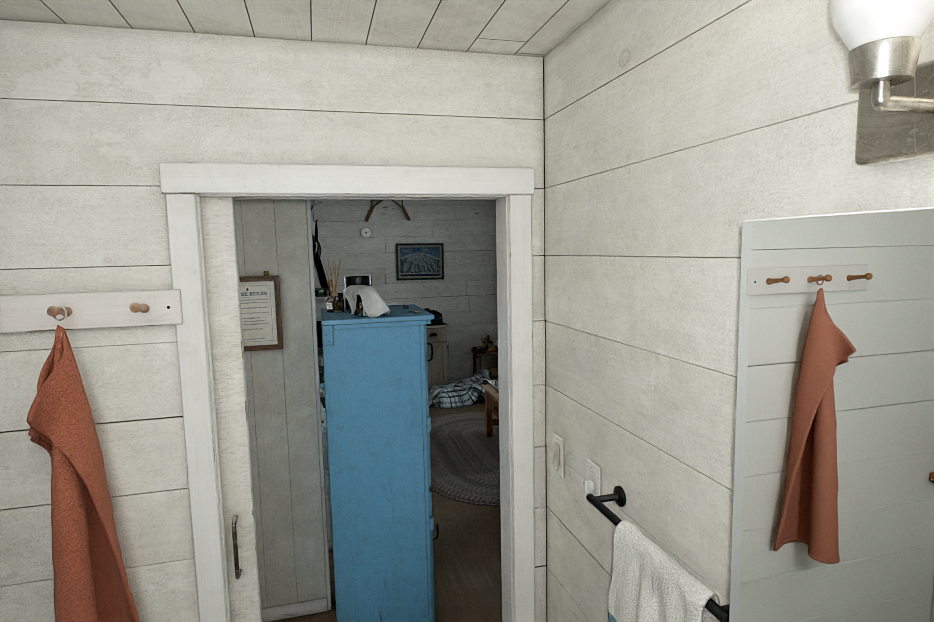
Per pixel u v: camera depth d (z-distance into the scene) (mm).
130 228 1401
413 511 2505
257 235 2580
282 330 2651
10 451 1383
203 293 1455
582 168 1429
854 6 548
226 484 1553
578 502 1549
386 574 2502
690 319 1041
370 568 2481
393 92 1529
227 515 1562
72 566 1318
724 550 982
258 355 2635
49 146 1338
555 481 1699
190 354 1450
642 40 1147
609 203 1305
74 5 1228
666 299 1110
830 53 737
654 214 1135
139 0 1211
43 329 1356
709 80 962
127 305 1397
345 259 7004
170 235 1409
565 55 1490
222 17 1308
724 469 973
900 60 543
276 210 2590
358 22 1353
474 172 1589
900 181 657
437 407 6465
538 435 1746
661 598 1034
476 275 7458
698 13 980
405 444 2463
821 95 753
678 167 1053
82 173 1362
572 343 1535
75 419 1318
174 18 1307
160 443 1469
